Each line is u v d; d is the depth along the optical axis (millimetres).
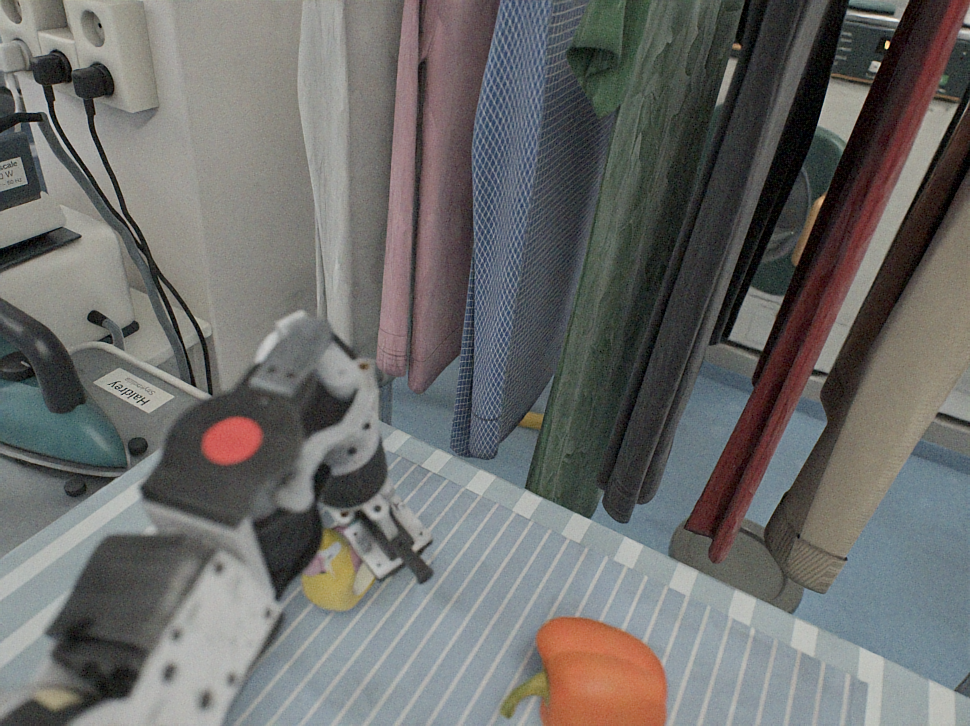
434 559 594
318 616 540
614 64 559
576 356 775
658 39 613
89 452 654
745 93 527
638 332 1006
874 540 1891
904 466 2153
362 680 502
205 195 935
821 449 690
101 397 770
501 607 562
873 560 1833
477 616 553
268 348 406
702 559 1469
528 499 665
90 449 653
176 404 772
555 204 823
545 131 707
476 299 756
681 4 627
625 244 772
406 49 630
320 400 395
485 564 595
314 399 391
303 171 1091
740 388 2391
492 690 505
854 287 2074
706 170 596
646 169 725
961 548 1897
